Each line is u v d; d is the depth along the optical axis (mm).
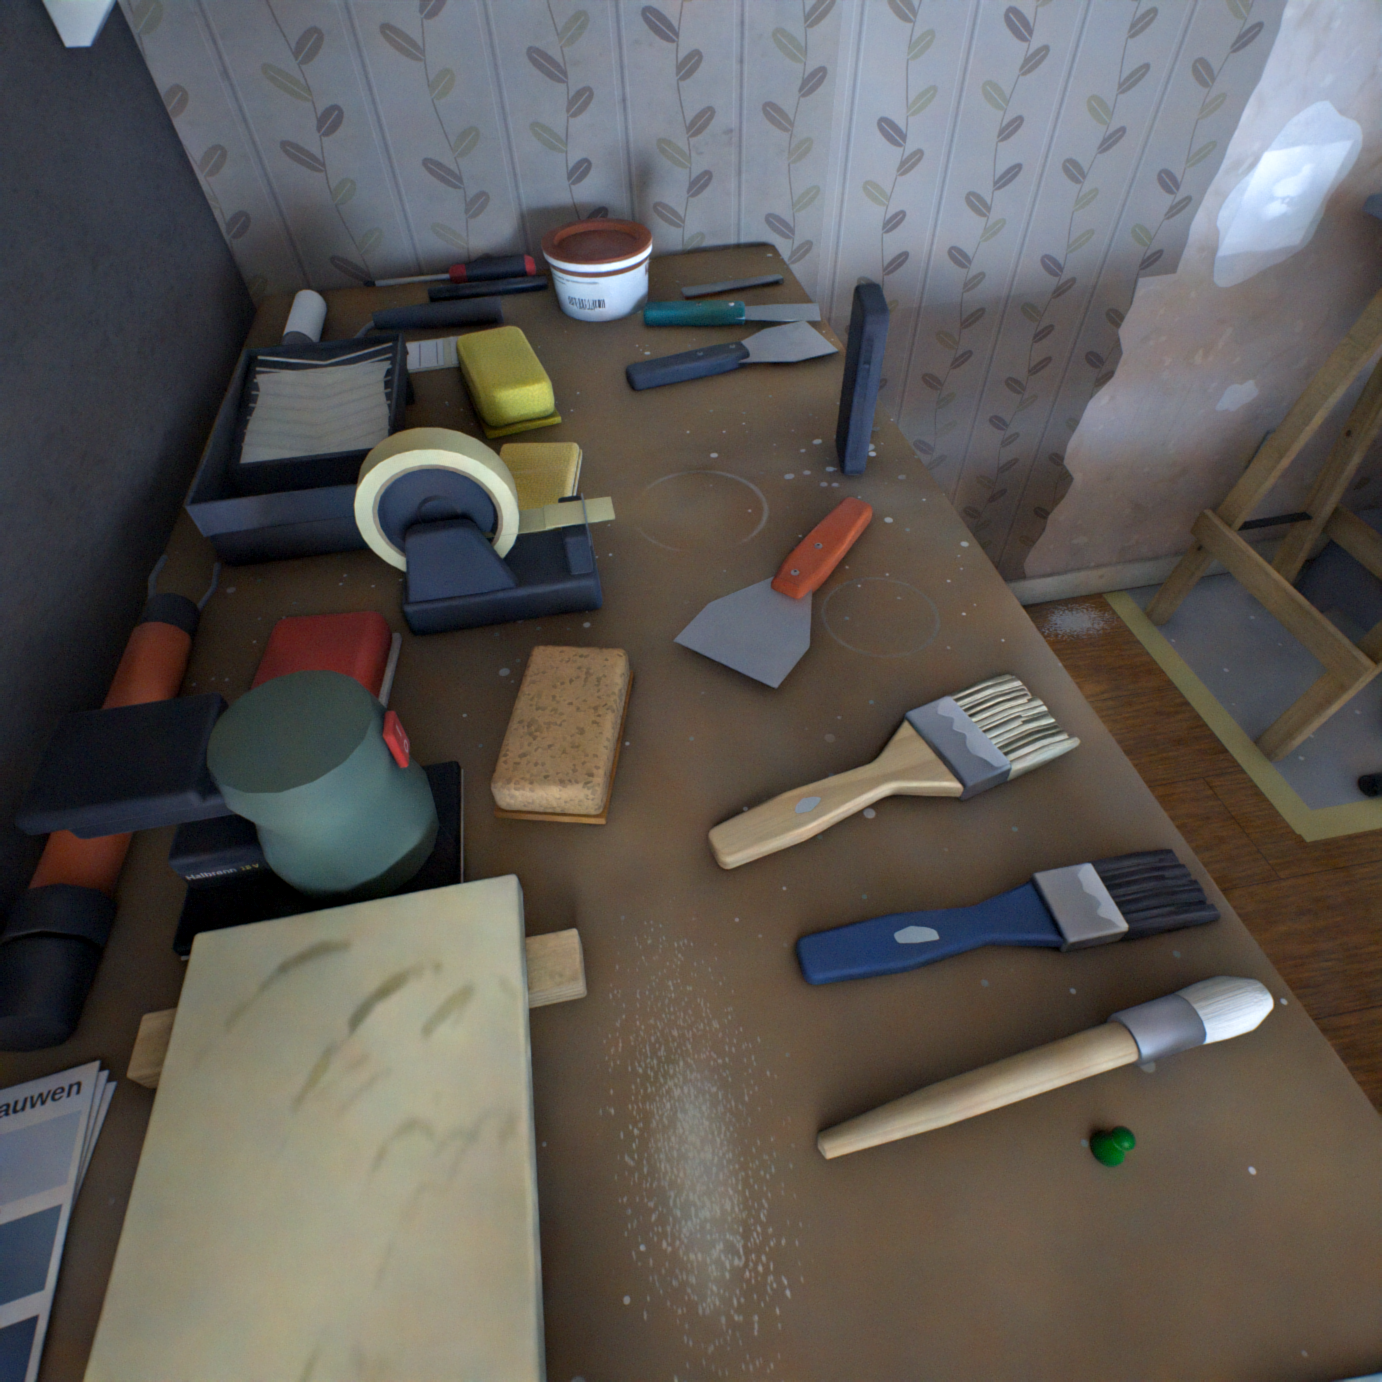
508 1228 294
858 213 1016
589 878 428
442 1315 278
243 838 392
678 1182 334
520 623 560
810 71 897
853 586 576
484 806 460
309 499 578
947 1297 308
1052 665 520
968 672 518
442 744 491
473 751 486
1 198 541
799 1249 318
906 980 387
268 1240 294
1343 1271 311
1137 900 397
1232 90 998
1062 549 1546
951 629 545
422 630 548
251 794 337
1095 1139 336
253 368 715
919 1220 324
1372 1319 302
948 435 1295
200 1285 286
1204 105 1004
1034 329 1185
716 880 425
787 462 684
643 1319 306
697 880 425
